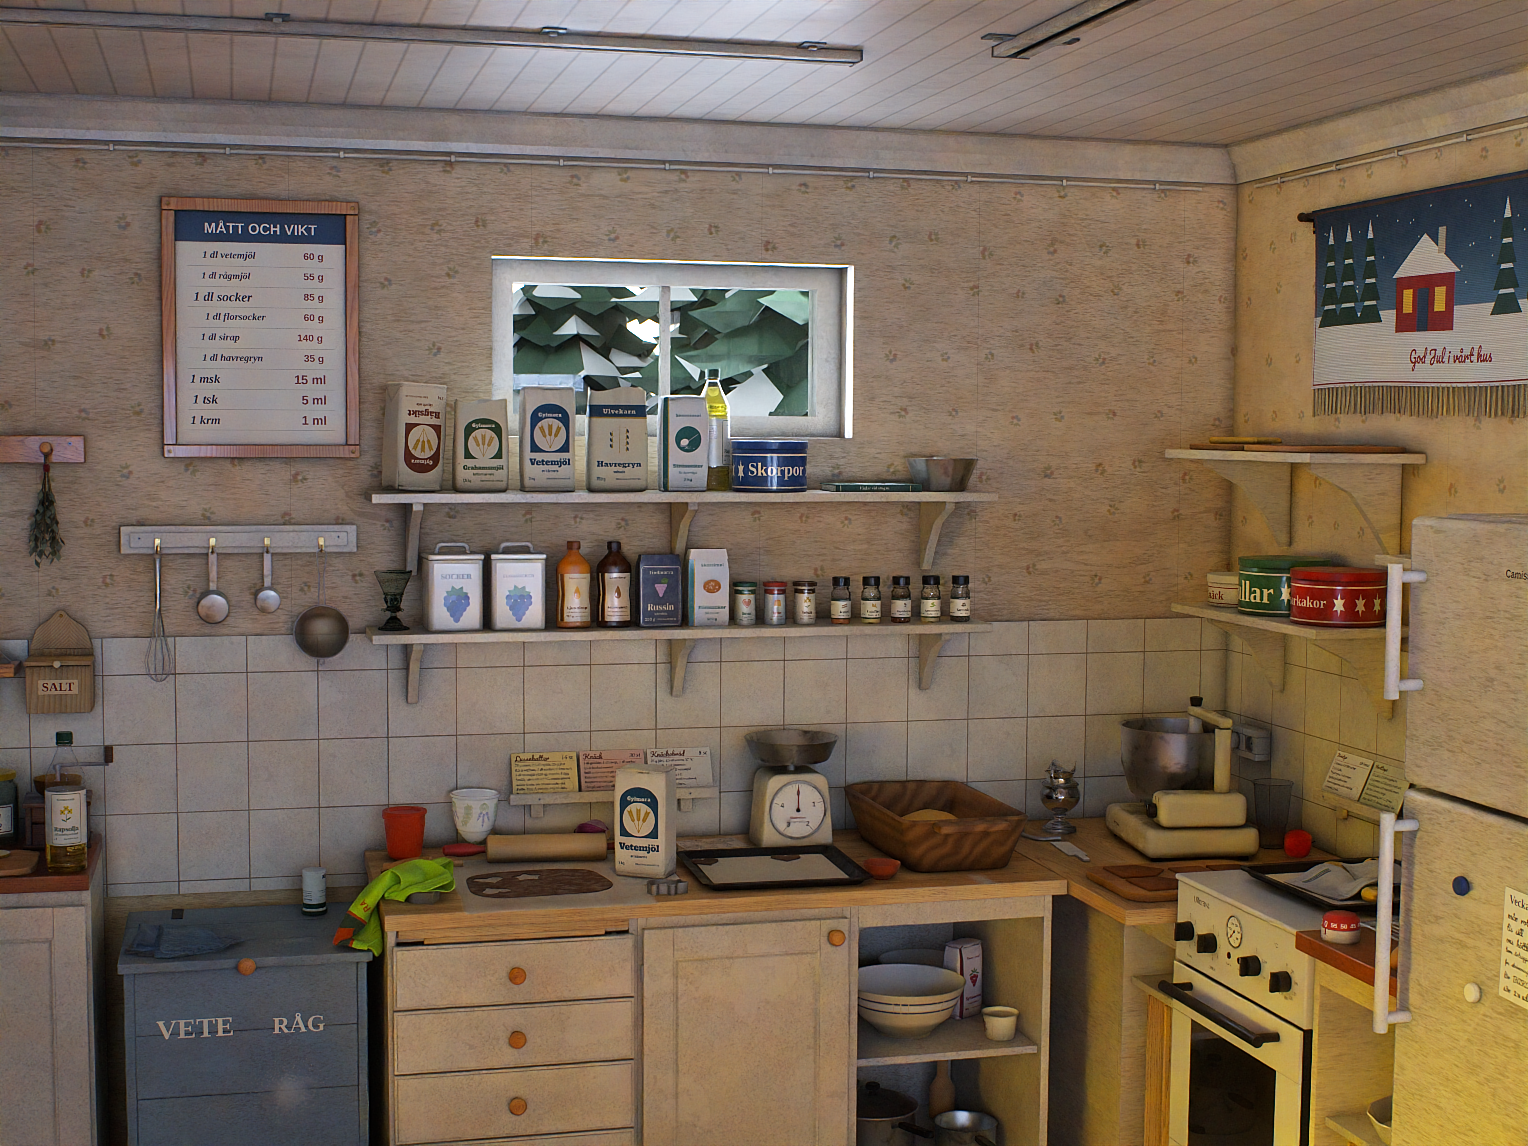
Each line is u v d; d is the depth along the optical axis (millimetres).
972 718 4826
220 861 4408
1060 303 4817
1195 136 4695
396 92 4150
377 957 4238
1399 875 3842
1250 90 4048
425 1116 3972
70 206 4243
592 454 4413
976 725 4829
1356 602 4148
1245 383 4887
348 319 4385
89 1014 3996
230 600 4383
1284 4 3223
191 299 4307
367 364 4421
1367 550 4366
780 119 4494
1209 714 4487
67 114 4196
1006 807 4420
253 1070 3976
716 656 4657
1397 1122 3121
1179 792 4428
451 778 4523
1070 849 4524
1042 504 4841
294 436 4381
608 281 4637
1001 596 4831
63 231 4243
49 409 4261
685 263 4653
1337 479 4190
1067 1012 4551
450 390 4470
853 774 4760
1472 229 3948
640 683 4616
